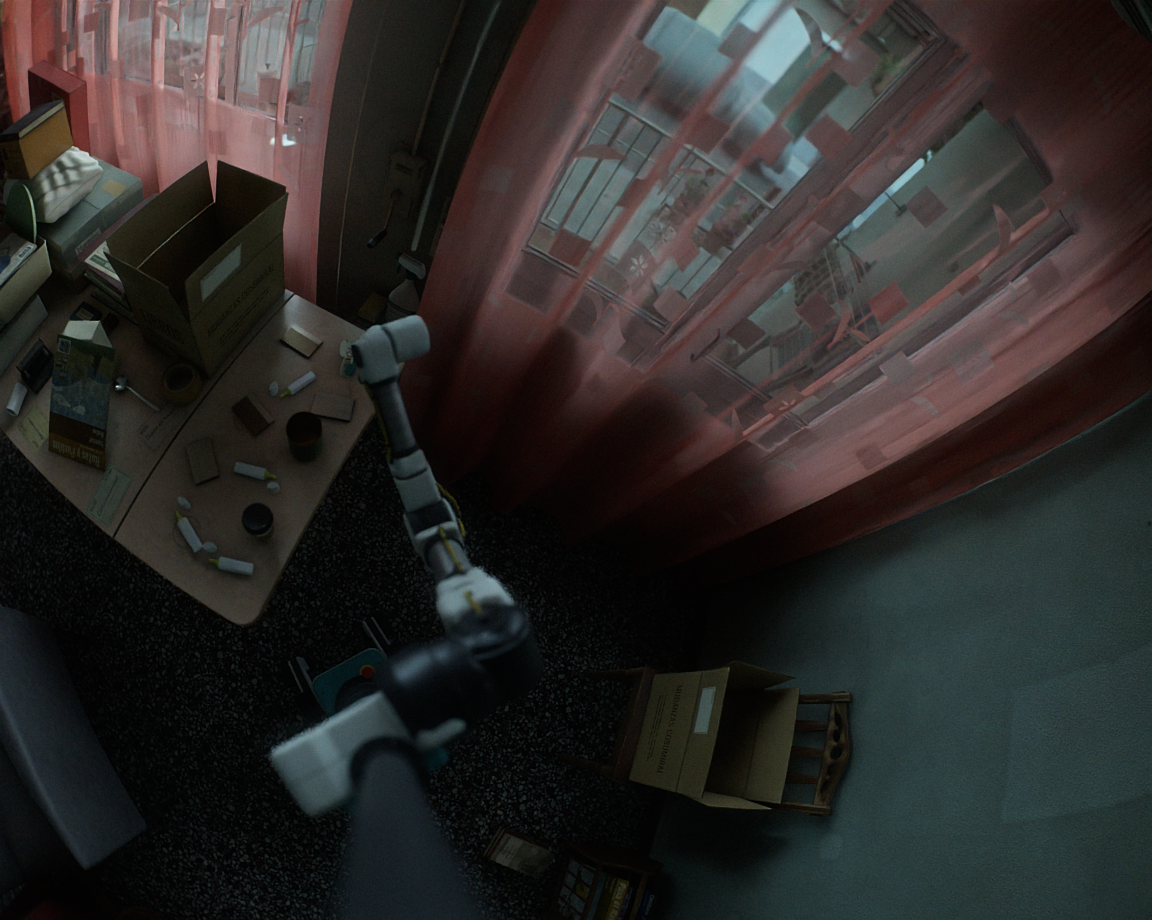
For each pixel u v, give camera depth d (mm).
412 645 516
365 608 1538
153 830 790
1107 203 363
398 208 1057
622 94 593
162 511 757
